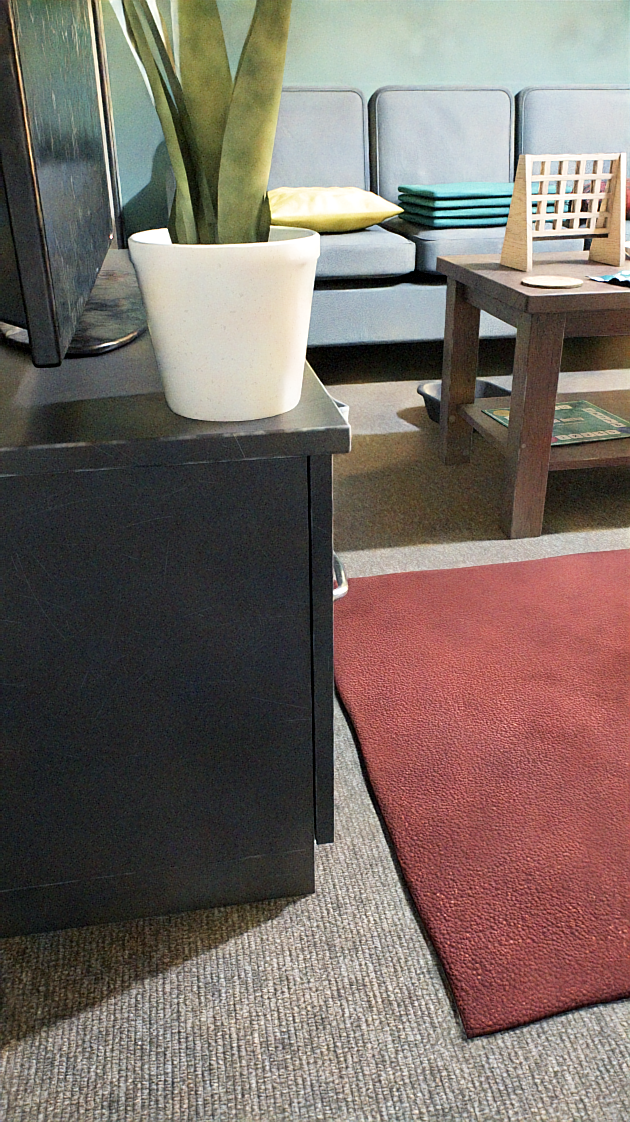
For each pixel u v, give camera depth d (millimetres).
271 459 638
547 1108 656
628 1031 711
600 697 1120
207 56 617
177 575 667
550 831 905
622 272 1495
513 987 742
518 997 733
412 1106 659
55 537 636
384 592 1382
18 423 640
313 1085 674
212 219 619
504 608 1332
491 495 1764
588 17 2923
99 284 1167
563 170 1561
